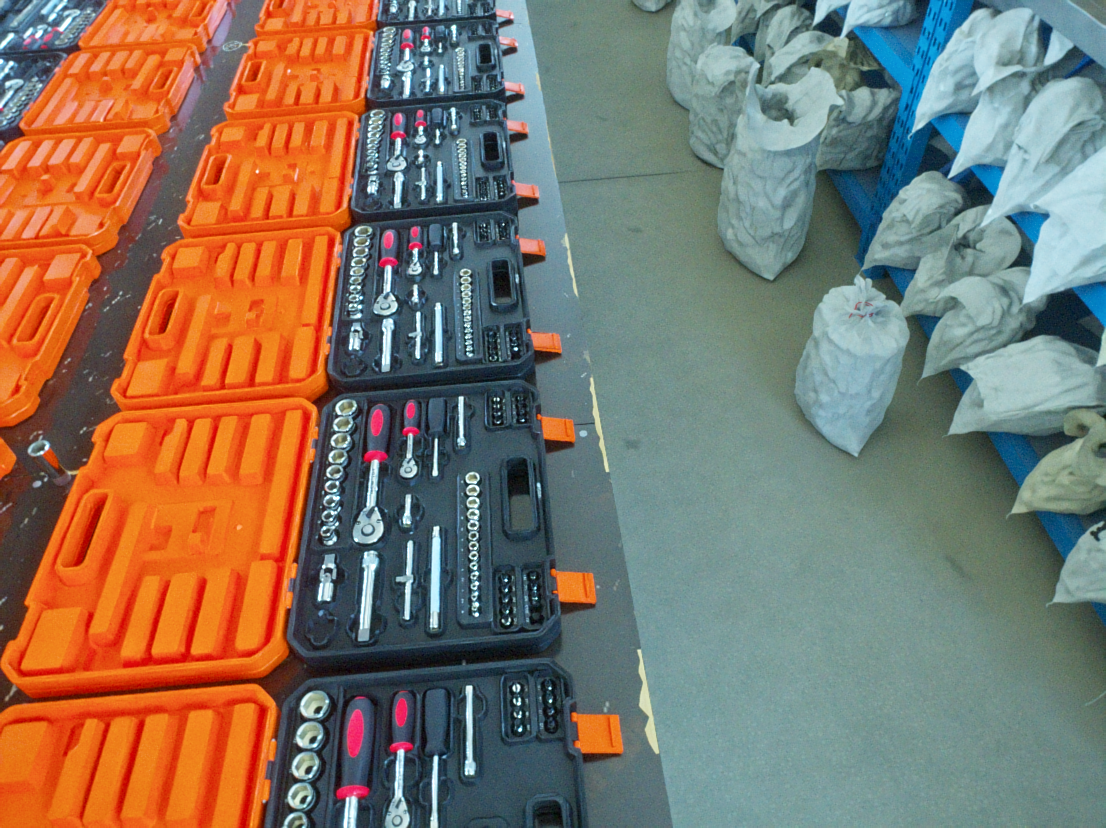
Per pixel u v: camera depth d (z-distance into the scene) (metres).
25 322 1.415
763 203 2.514
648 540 1.998
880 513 2.026
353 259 1.526
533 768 0.879
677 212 2.960
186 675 0.974
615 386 2.365
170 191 1.776
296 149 1.815
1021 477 1.931
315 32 2.224
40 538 1.153
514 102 1.997
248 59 2.145
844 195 2.787
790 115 2.626
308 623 1.001
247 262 1.518
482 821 0.837
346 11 2.321
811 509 2.042
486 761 0.886
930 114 2.102
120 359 1.406
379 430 1.202
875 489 2.077
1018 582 1.880
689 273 2.713
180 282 1.516
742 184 2.532
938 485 2.078
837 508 2.042
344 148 1.805
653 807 0.878
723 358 2.428
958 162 1.968
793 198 2.501
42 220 1.644
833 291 2.100
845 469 2.125
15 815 0.878
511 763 0.884
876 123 2.623
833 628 1.820
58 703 0.937
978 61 1.873
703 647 1.801
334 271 1.480
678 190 3.059
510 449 1.190
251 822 0.841
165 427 1.263
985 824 1.535
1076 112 1.646
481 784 0.870
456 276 1.465
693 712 1.702
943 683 1.724
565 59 3.869
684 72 3.372
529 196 1.686
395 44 2.169
